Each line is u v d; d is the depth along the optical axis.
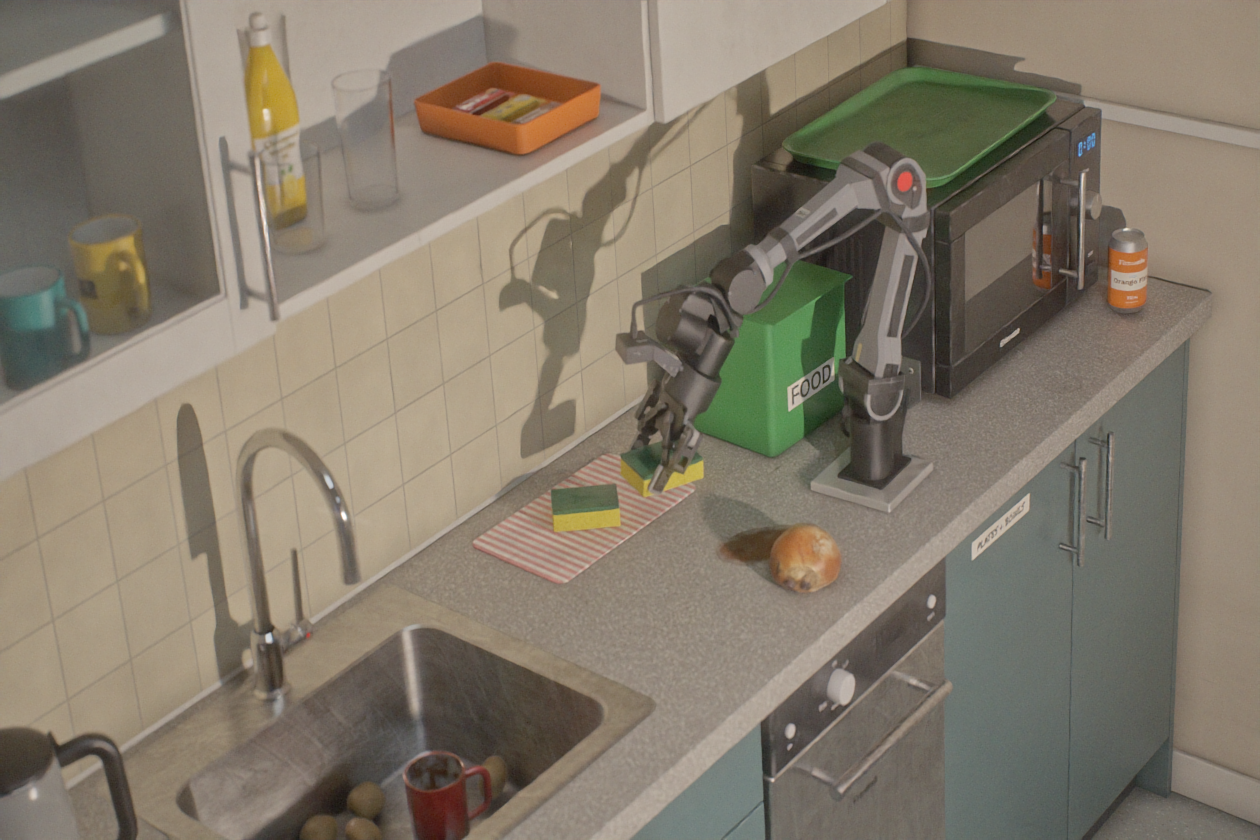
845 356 3.367
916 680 3.120
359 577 2.629
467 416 3.152
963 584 3.227
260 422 2.827
